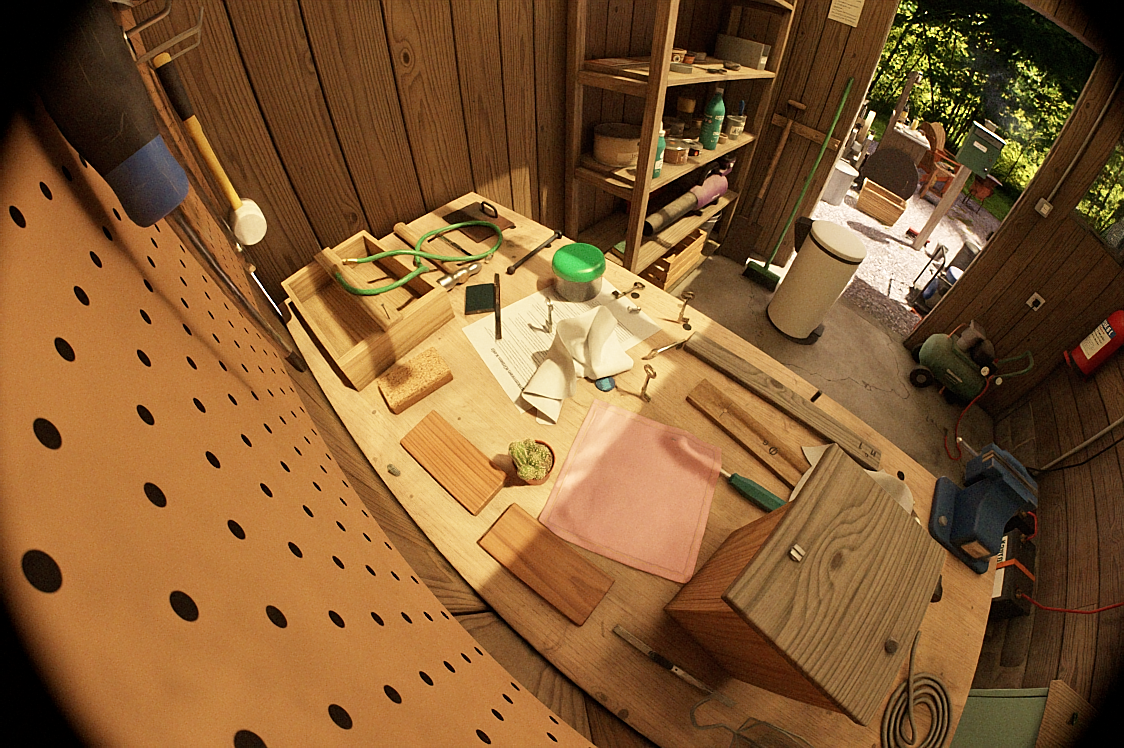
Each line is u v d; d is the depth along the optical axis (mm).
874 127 6170
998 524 338
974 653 282
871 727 259
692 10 1076
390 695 63
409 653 91
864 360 1748
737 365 582
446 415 526
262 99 417
